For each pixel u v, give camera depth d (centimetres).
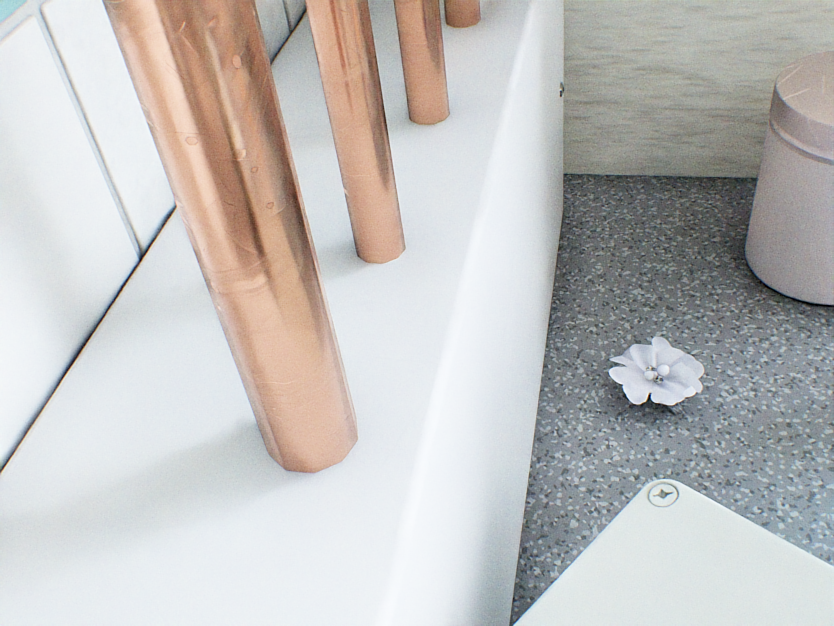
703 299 55.3
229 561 18.0
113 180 24.8
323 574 17.5
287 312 16.3
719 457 46.3
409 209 26.4
